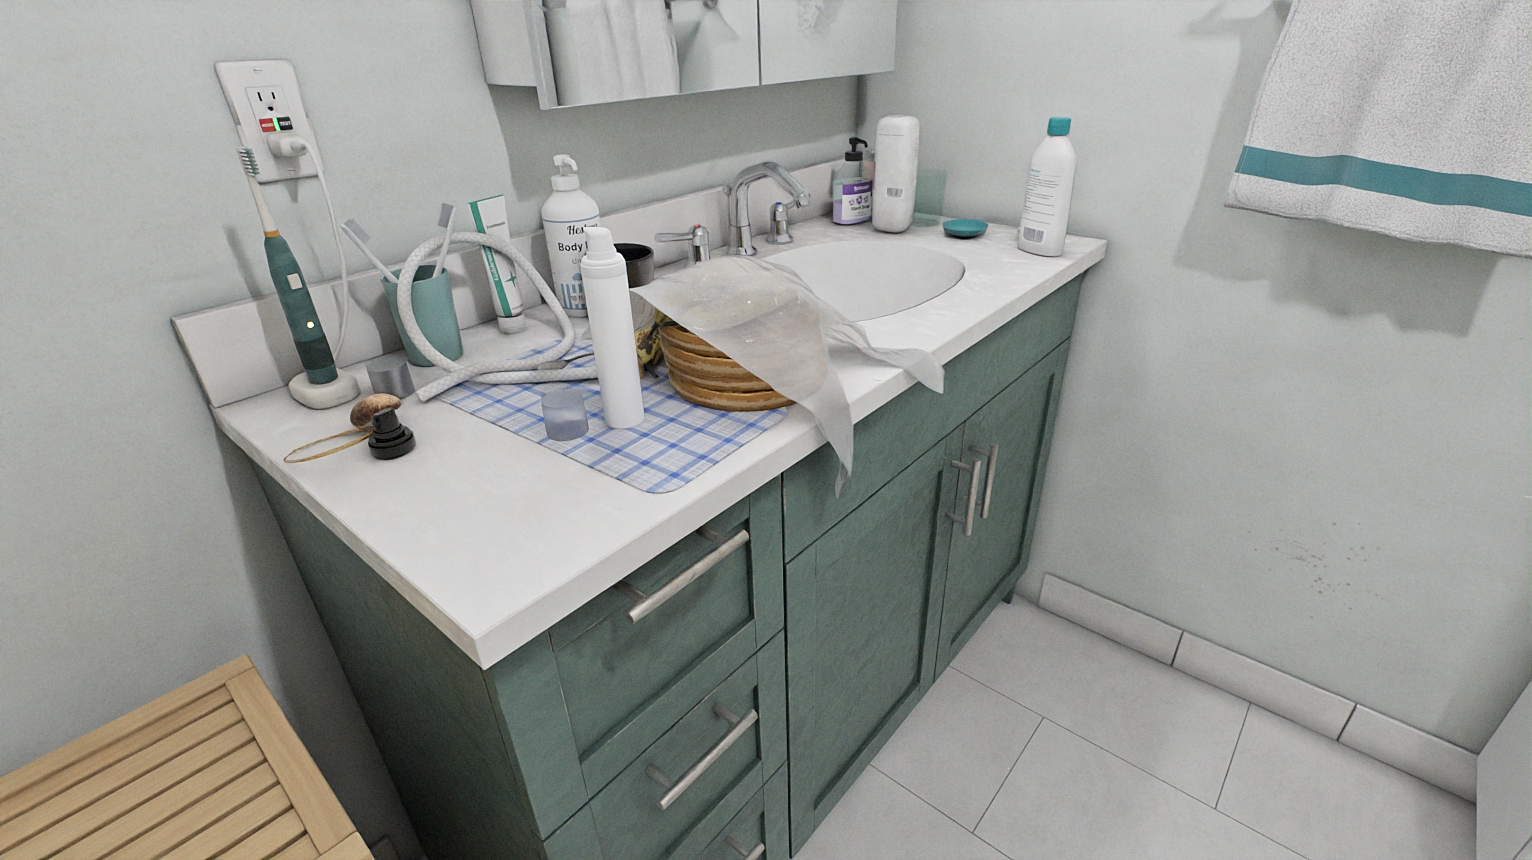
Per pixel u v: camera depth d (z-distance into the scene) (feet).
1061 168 3.719
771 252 4.141
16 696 2.429
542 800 2.020
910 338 2.974
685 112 3.840
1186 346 4.185
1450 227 3.065
